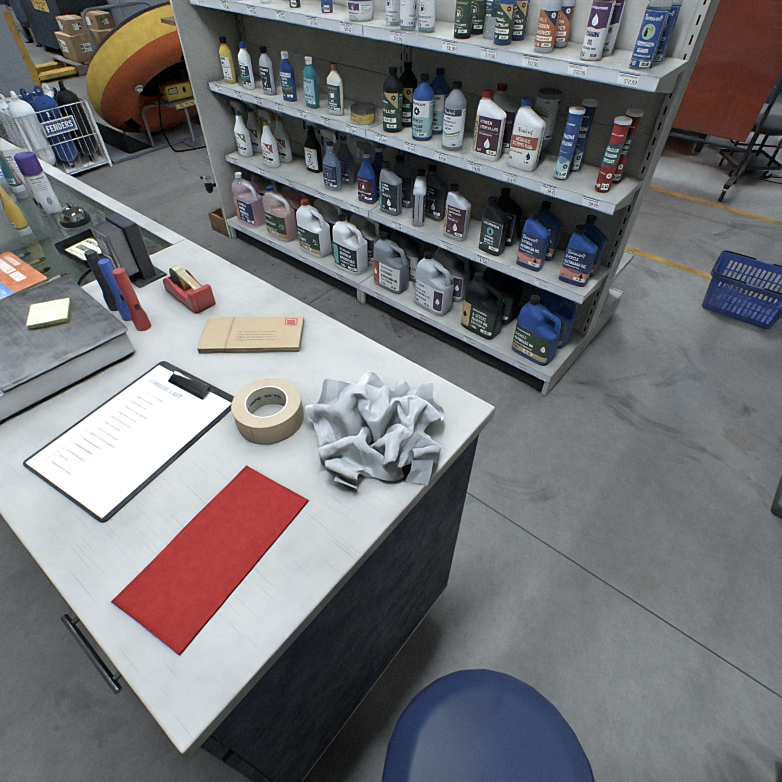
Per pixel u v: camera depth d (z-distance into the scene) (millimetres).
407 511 842
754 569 1731
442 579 1456
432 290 2420
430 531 1079
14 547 1778
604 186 1749
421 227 2364
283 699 827
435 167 2285
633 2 1587
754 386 2359
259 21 2600
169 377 1027
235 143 3016
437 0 1968
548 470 2018
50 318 1029
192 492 840
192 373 1042
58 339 998
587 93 1814
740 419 2214
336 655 953
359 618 959
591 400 2291
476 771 753
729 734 1395
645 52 1455
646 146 1788
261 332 1117
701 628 1593
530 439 2130
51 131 3688
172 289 1210
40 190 1479
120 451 894
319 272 2922
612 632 1584
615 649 1549
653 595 1666
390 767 773
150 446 902
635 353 2520
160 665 655
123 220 1197
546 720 804
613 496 1934
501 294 2234
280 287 2917
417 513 937
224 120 2893
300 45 2517
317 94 2368
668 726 1408
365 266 2763
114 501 822
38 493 838
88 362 1009
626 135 1635
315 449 905
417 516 946
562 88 1858
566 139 1743
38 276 1289
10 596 1656
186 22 2497
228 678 645
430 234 2318
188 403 977
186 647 669
